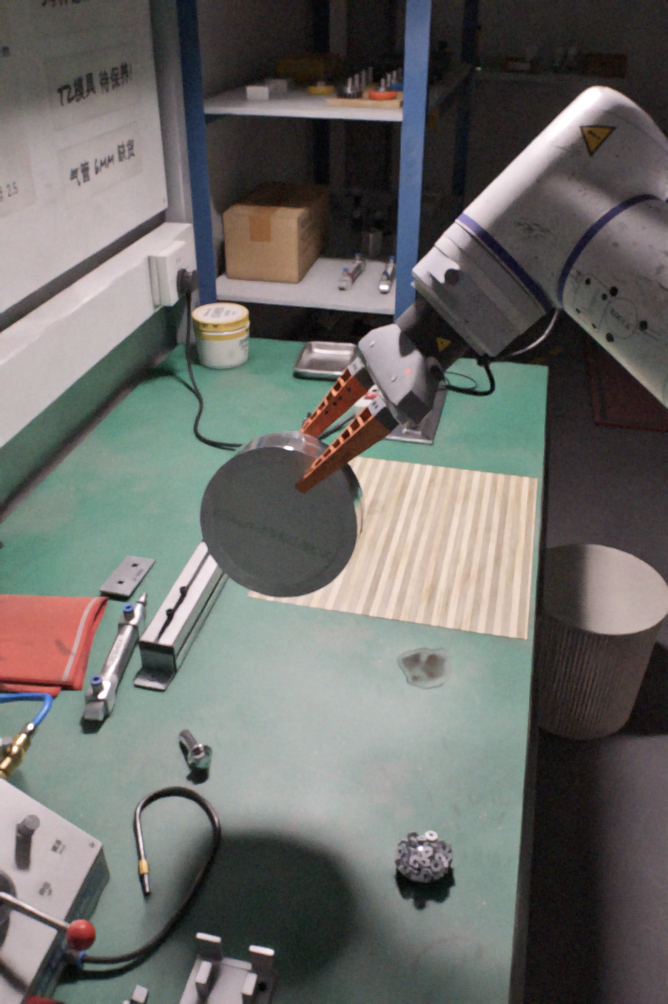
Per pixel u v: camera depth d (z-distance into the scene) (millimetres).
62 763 801
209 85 1684
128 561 1060
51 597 997
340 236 2083
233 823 747
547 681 1826
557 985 1417
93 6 1155
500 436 1349
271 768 799
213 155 1758
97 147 1226
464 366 1575
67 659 908
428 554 1083
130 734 832
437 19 3804
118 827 742
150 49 1342
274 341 1671
